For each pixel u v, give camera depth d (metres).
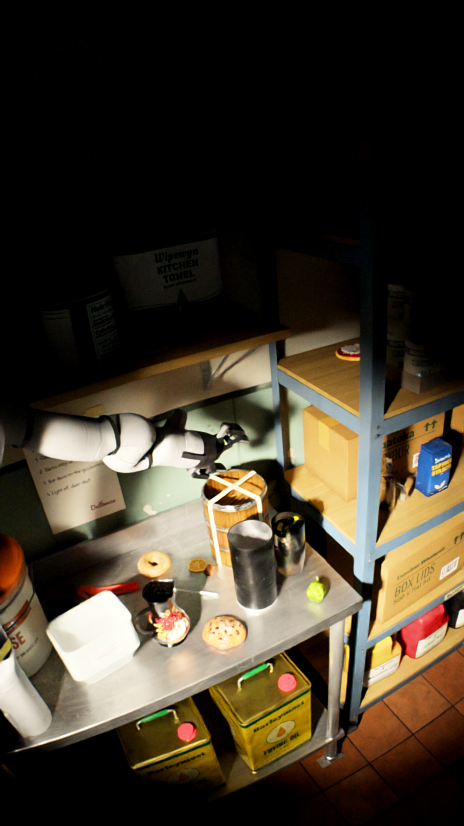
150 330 1.016
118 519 1.388
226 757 1.521
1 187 0.885
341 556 1.587
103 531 1.380
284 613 1.187
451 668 1.944
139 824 1.299
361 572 1.301
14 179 0.892
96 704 0.994
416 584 1.522
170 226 1.113
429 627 1.742
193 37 0.897
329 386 1.220
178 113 0.991
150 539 1.427
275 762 1.491
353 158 0.984
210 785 1.386
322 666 1.855
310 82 1.087
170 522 1.436
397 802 1.478
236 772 1.471
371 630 1.501
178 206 1.100
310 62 1.056
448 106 1.300
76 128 0.903
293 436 1.569
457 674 1.914
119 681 1.046
